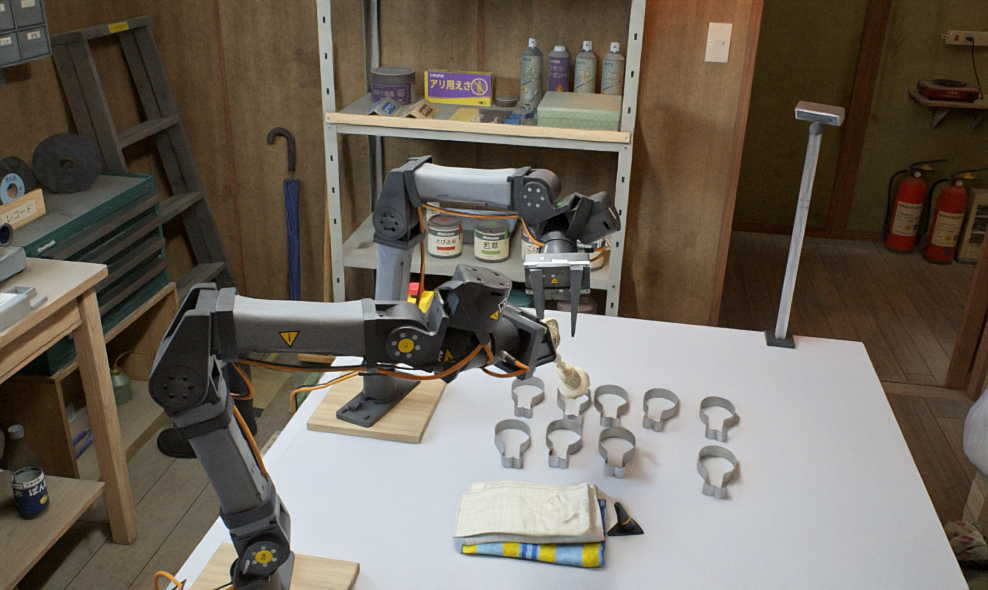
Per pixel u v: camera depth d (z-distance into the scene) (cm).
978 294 299.2
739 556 128.6
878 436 159.1
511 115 258.3
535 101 274.4
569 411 163.5
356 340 98.6
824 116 169.8
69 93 261.2
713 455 151.8
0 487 216.4
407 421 155.5
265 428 278.6
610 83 268.2
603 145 243.8
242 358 96.2
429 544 128.8
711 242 299.0
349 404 158.2
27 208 222.9
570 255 131.1
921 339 351.6
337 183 260.0
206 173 316.4
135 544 227.7
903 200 428.9
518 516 130.2
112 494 221.0
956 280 409.2
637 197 296.4
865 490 144.2
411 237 145.5
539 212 134.4
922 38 410.7
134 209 245.7
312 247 322.3
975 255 428.8
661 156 289.5
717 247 299.4
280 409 289.1
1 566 191.5
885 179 439.5
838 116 168.0
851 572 126.3
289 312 97.1
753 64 272.9
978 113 415.4
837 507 139.9
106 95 288.2
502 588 121.1
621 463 148.9
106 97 288.3
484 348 104.2
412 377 100.9
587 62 266.7
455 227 267.7
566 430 157.6
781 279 403.5
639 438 156.0
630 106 238.1
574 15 275.4
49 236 215.4
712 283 304.9
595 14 274.4
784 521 136.3
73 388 280.7
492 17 279.4
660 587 122.3
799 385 175.2
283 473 143.3
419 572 123.4
